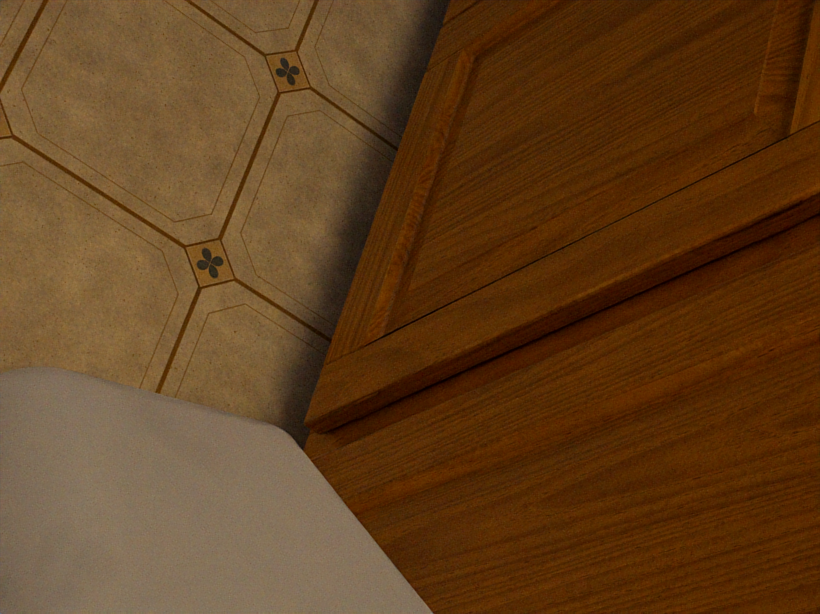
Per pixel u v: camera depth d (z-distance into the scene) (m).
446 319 1.293
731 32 1.191
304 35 1.700
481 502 1.118
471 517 1.118
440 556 1.122
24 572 0.063
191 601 0.066
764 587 0.863
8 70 1.486
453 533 1.125
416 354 1.301
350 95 1.711
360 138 1.701
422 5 1.810
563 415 1.094
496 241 1.302
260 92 1.644
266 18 1.677
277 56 1.671
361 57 1.736
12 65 1.490
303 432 1.552
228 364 1.527
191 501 0.073
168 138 1.564
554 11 1.458
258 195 1.605
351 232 1.658
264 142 1.628
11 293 1.422
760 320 0.982
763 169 1.063
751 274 1.013
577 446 1.074
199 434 0.080
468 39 1.558
